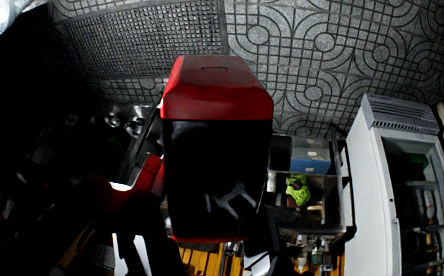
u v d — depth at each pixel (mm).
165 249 72
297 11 1159
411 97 1316
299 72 1464
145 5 1301
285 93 1620
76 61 1750
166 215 1692
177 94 91
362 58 1250
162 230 84
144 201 89
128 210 87
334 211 1724
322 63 1367
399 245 751
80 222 66
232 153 97
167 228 1655
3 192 1840
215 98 91
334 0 1041
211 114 92
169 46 1511
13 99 2102
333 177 1449
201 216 113
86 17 1408
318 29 1205
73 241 60
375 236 980
